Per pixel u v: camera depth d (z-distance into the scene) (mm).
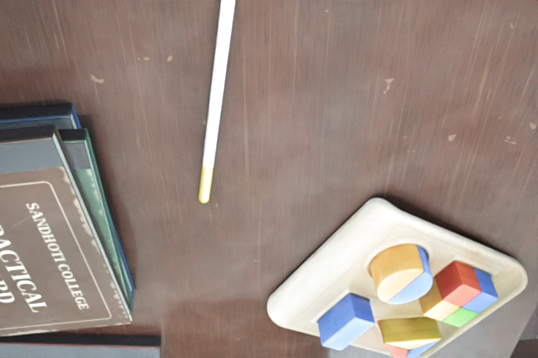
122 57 420
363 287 581
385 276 530
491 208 542
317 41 419
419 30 418
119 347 637
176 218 531
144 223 533
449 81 447
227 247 560
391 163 499
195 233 545
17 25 400
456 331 637
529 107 467
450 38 423
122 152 477
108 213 501
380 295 546
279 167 496
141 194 509
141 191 507
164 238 547
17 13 395
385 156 494
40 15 396
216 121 451
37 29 403
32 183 440
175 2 395
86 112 450
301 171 500
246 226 542
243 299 615
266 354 686
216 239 552
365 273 564
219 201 519
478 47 429
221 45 408
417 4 404
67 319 553
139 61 423
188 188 507
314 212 534
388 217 515
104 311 548
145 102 447
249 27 410
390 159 496
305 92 448
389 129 475
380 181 513
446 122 473
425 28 417
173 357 681
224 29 400
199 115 457
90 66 424
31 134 415
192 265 575
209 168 481
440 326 645
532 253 588
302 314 601
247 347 675
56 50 414
